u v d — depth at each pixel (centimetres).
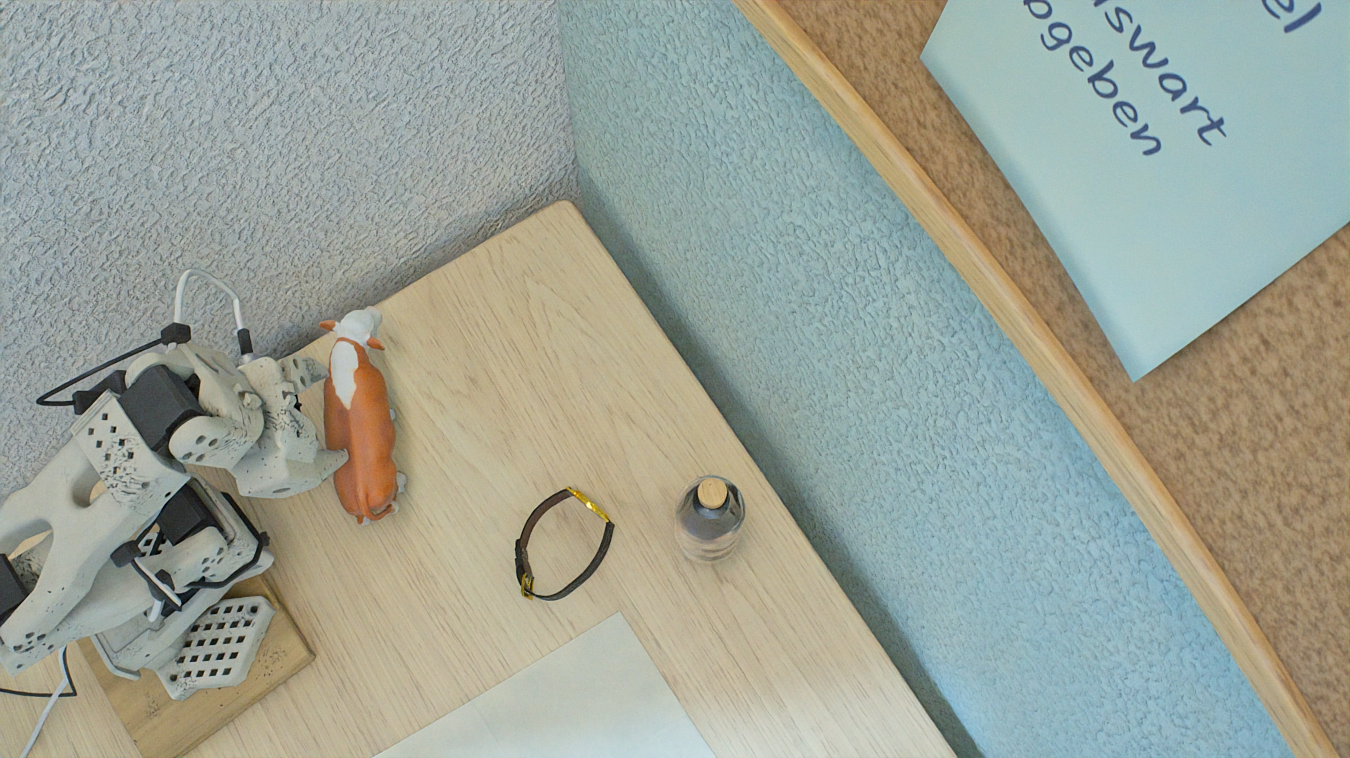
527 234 78.9
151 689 66.6
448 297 77.4
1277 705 29.3
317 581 70.7
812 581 70.2
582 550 71.2
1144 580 37.5
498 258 78.3
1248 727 34.9
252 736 67.1
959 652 61.6
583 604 70.0
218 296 68.7
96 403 49.2
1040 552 44.8
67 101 47.9
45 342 61.3
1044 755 57.0
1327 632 26.2
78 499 50.1
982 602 54.1
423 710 67.8
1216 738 37.6
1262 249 22.1
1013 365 38.9
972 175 32.3
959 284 39.4
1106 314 28.1
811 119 43.0
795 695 67.7
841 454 62.4
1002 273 33.5
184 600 63.0
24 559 52.7
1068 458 38.5
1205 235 23.7
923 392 47.5
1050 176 27.9
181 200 59.1
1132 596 39.0
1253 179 21.3
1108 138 25.2
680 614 69.7
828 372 57.2
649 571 70.7
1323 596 25.7
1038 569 45.8
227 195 61.3
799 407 64.8
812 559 70.7
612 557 71.0
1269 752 34.2
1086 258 28.0
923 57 30.4
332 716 67.6
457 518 72.0
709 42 47.6
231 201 61.9
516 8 62.5
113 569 54.1
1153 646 39.2
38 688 68.0
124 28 46.6
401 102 63.8
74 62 46.3
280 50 54.3
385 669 68.7
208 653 65.8
